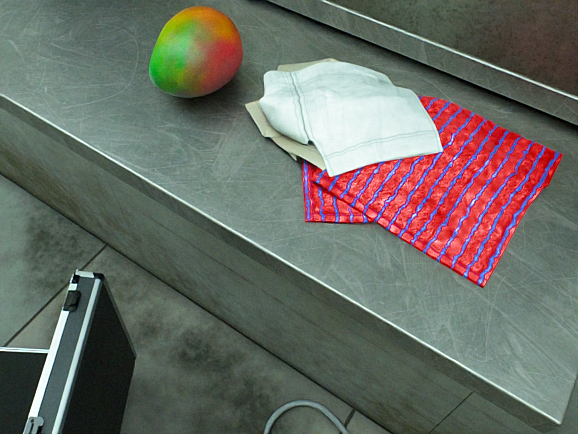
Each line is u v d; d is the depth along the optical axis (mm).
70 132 590
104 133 590
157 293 1530
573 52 537
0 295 1525
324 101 561
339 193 524
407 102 557
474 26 579
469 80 625
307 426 1320
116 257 1599
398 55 669
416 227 509
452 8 579
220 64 574
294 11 722
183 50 557
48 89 631
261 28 700
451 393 954
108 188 1252
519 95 601
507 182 535
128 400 1355
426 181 525
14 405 1246
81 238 1638
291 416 1333
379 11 635
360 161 522
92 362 937
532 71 577
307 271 489
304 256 499
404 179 521
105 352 1018
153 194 565
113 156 570
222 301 1360
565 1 507
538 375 434
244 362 1413
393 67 656
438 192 524
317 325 1097
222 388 1373
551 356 443
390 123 534
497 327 458
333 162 528
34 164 1473
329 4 665
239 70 651
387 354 996
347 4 655
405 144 530
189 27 563
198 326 1472
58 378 840
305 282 498
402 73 649
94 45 679
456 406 981
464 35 593
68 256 1601
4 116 1324
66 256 1601
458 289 479
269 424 1308
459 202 526
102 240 1632
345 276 487
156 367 1405
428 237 505
